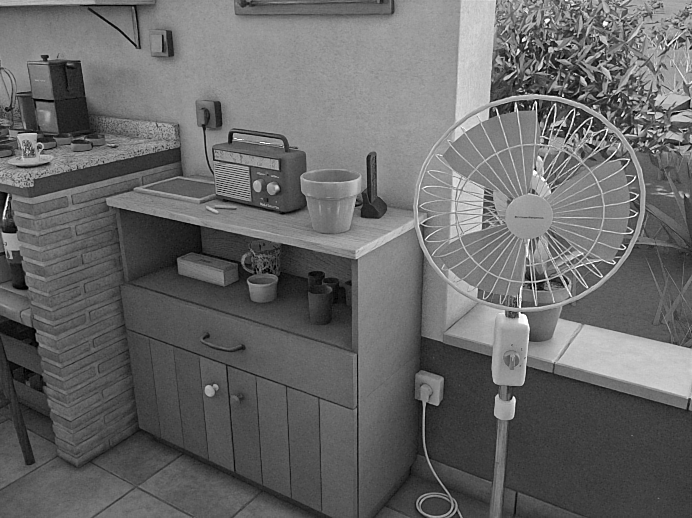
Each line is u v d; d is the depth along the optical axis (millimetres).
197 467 2060
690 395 1501
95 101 2333
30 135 1846
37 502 1918
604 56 4342
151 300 1917
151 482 1996
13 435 2224
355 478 1681
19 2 2054
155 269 2064
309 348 1626
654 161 4377
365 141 1776
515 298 1322
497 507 1495
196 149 2130
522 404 1746
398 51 1648
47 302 1870
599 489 1695
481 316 1890
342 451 1667
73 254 1906
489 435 1831
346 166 1832
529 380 1714
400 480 1957
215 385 1863
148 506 1899
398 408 1817
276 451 1807
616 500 1677
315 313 1692
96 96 2323
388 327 1678
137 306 1962
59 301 1892
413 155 1709
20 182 1741
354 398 1600
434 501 1909
